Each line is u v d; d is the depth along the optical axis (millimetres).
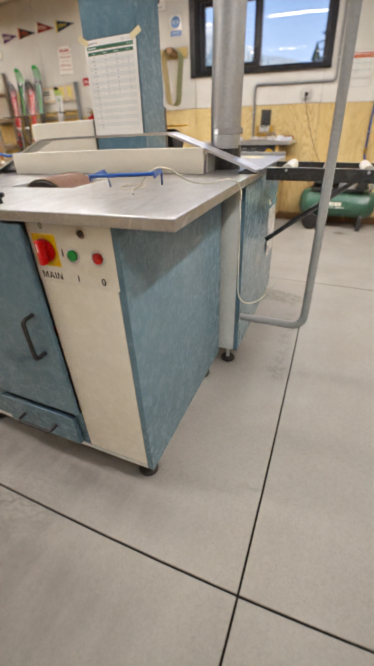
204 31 3370
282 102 3376
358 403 1340
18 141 4599
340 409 1316
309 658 686
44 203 687
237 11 855
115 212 577
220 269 1335
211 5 3227
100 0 994
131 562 871
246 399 1387
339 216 3484
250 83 3395
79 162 1136
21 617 766
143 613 771
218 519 963
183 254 915
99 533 950
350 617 745
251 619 753
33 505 1016
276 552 878
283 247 3055
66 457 1168
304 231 3486
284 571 838
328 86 3156
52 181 901
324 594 789
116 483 1075
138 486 1064
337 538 901
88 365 849
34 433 1266
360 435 1202
